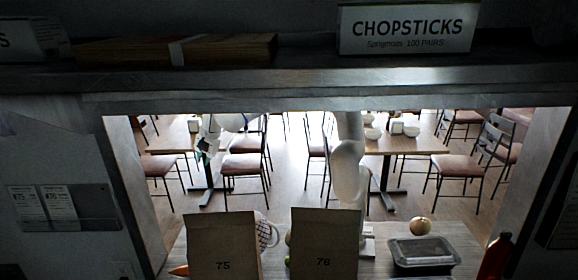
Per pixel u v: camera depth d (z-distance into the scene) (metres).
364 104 0.831
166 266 1.199
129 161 0.983
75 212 0.991
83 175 0.943
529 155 0.989
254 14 0.733
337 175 1.045
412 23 0.565
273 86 0.524
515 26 0.744
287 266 1.157
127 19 0.740
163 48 0.543
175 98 0.829
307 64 0.542
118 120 0.927
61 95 0.778
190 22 0.742
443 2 0.548
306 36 0.745
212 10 0.730
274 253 1.248
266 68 0.517
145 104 0.834
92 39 0.750
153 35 0.703
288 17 0.736
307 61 0.569
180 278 1.145
